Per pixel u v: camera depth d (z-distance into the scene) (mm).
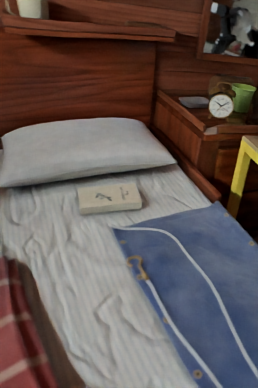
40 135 923
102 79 1125
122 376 570
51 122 1023
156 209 974
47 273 688
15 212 813
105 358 587
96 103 1178
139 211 945
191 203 1049
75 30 854
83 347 589
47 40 913
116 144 996
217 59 1348
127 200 918
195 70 1349
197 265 818
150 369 596
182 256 834
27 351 505
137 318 675
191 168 1161
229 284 805
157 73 1260
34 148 867
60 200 887
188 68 1323
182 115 1179
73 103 1120
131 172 1104
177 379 596
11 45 862
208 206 1025
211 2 1138
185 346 638
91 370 560
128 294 714
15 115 1010
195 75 1367
